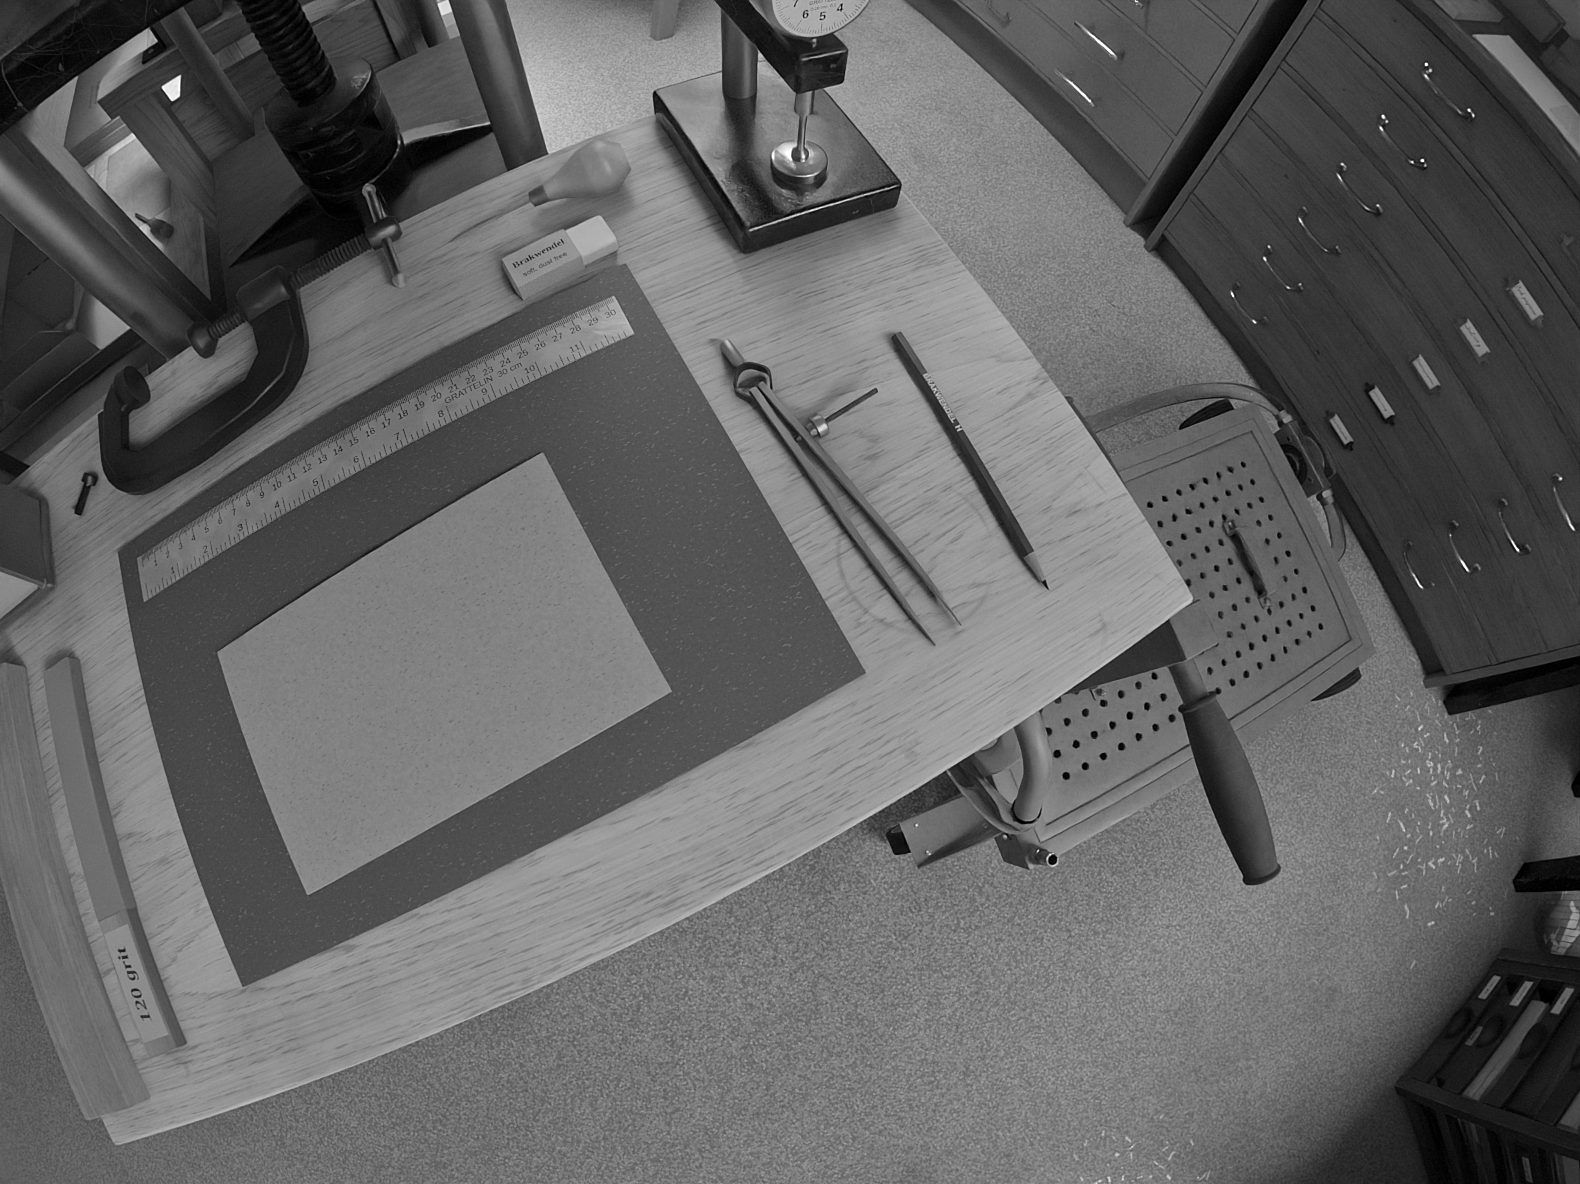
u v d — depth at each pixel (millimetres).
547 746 294
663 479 330
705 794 296
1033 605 324
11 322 953
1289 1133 966
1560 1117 592
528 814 288
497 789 288
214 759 284
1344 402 1174
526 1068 994
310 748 288
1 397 890
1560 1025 756
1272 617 1062
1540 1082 702
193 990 255
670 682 306
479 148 684
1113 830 1135
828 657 311
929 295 368
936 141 1542
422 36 753
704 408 341
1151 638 423
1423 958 1059
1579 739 1196
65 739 273
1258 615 1062
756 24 291
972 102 1594
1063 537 333
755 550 323
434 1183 918
